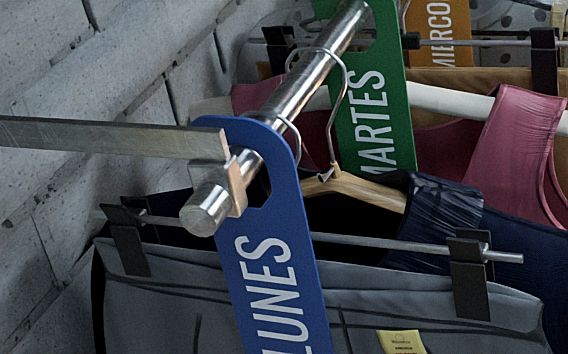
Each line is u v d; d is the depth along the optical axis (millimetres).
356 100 830
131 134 575
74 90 951
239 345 764
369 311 685
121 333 806
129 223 715
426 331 676
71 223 959
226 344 767
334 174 757
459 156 923
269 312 674
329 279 694
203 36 1188
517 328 644
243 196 578
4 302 878
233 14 1256
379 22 780
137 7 1048
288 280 650
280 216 620
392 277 670
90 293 992
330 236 664
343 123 849
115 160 1022
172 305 758
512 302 633
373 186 756
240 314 686
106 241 755
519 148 825
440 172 943
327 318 661
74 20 948
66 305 957
